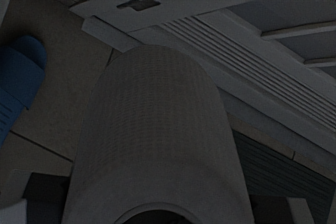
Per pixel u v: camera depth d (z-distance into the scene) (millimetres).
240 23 1152
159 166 147
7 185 168
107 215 149
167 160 146
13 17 1386
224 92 1593
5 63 1327
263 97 1502
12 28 1385
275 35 1130
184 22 1293
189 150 150
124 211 149
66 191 175
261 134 1642
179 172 147
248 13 1120
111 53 1479
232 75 1458
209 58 1435
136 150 148
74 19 1442
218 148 160
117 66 207
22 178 173
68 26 1436
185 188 148
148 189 148
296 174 1682
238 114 1613
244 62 1360
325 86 1259
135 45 1499
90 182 147
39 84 1369
